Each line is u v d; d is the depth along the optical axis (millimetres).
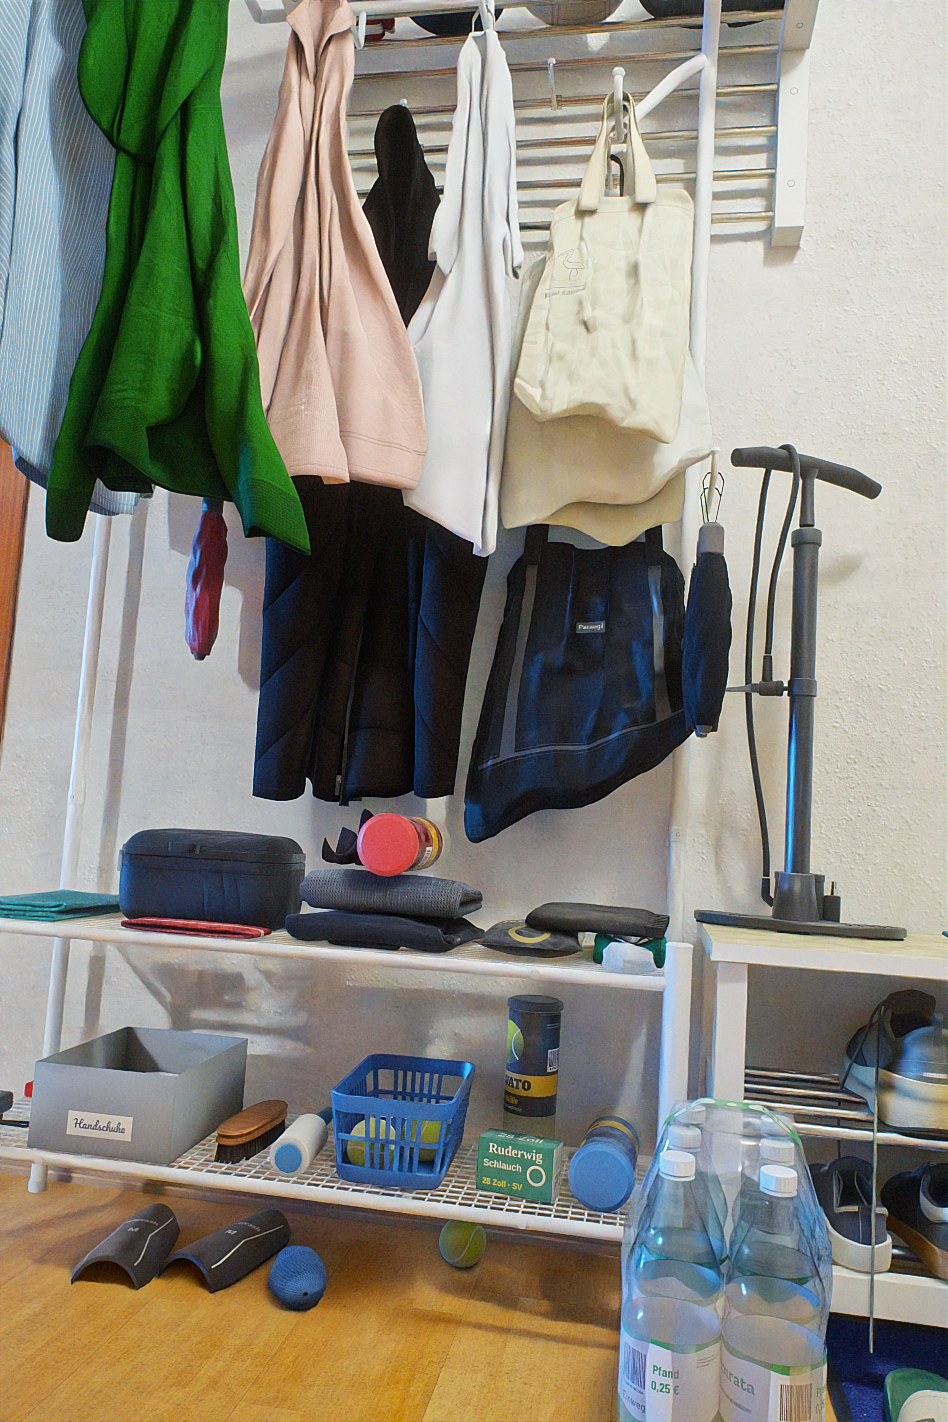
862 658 1537
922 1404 988
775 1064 1496
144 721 1730
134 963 1685
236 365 1232
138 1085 1319
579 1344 1229
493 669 1521
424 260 1599
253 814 1678
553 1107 1409
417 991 1599
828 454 1579
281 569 1550
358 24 1682
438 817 1623
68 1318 1217
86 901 1487
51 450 1349
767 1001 1507
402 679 1562
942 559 1533
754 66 1668
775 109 1648
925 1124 1131
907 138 1612
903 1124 1147
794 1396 848
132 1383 1089
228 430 1242
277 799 1543
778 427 1597
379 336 1413
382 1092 1492
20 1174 1661
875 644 1536
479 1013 1578
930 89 1614
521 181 1679
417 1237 1514
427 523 1522
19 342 1269
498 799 1485
